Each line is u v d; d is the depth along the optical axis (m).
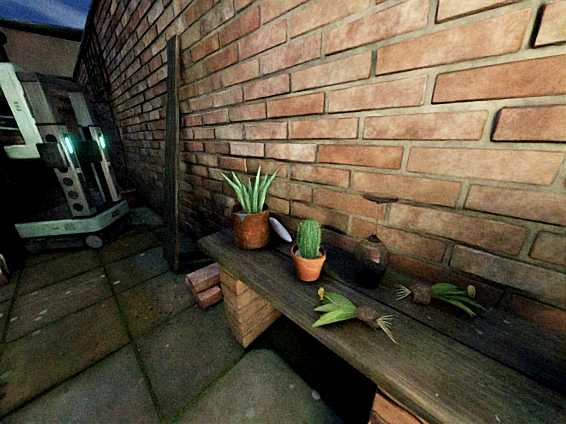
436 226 0.474
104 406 0.655
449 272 0.484
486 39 0.345
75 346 0.850
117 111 2.279
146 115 1.654
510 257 0.405
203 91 0.996
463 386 0.297
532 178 0.353
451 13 0.365
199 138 1.149
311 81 0.594
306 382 0.706
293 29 0.587
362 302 0.453
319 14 0.526
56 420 0.623
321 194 0.678
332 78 0.549
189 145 1.255
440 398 0.285
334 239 0.694
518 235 0.383
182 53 1.040
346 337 0.377
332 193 0.647
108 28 1.741
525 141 0.347
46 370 0.762
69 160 1.377
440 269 0.496
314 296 0.474
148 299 1.091
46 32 4.199
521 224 0.382
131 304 1.061
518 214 0.378
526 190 0.364
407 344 0.360
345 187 0.611
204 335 0.885
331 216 0.676
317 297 0.471
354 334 0.382
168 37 1.080
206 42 0.875
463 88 0.383
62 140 1.333
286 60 0.633
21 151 1.313
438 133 0.428
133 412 0.639
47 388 0.706
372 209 0.571
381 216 0.559
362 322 0.405
